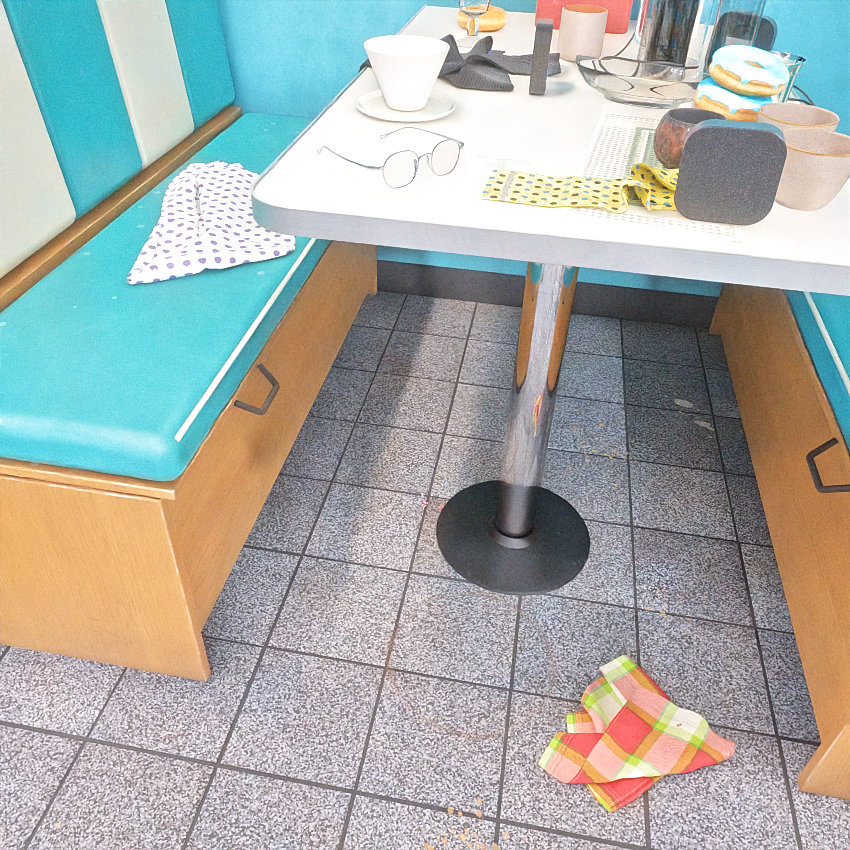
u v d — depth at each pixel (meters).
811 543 1.212
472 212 0.814
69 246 1.293
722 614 1.333
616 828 1.042
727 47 0.962
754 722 1.173
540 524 1.472
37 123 1.210
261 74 1.892
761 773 1.109
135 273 1.190
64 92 1.269
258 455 1.357
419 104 1.063
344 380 1.852
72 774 1.077
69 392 0.967
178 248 1.272
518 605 1.337
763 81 0.926
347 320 1.887
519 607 1.334
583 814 1.055
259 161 1.633
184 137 1.677
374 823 1.037
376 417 1.742
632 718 1.159
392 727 1.148
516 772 1.099
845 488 0.995
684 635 1.296
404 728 1.147
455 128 1.036
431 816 1.047
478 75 1.170
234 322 1.113
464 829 1.035
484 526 1.463
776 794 1.086
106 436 0.911
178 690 1.185
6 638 1.223
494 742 1.134
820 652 1.127
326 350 1.726
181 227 1.324
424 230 0.788
